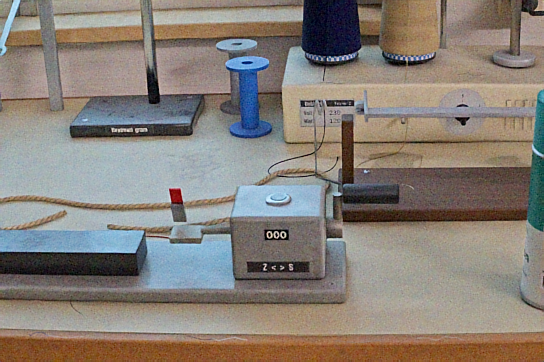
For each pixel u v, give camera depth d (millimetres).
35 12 1524
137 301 916
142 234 959
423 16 1262
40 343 868
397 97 1239
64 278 935
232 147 1278
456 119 1238
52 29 1395
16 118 1428
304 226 888
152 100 1391
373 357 845
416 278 939
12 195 1164
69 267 935
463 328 851
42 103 1487
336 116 1256
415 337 843
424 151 1239
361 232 1036
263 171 1200
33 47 1490
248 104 1304
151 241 1002
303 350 847
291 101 1253
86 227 1074
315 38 1286
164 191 1157
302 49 1317
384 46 1297
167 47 1475
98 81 1507
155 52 1366
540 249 851
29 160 1268
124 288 914
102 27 1433
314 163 1217
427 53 1282
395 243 1009
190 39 1467
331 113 1255
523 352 833
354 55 1312
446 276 940
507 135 1249
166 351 859
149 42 1354
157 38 1434
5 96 1529
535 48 1366
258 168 1209
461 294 906
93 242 946
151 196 1145
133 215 1098
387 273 951
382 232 1034
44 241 952
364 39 1446
